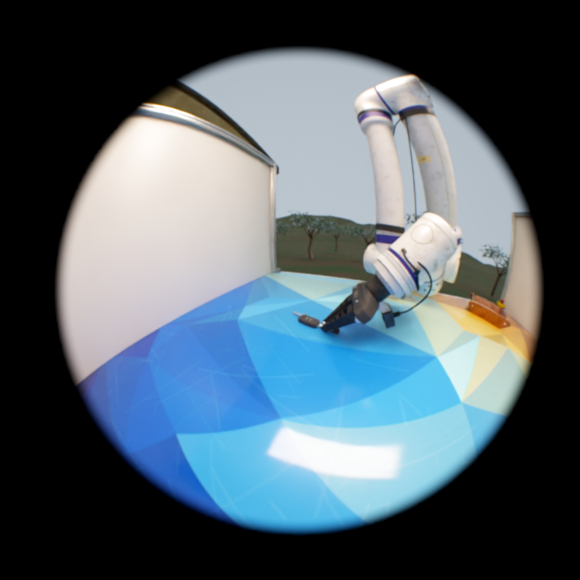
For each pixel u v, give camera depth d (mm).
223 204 453
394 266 197
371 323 360
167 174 196
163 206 234
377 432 103
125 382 87
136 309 211
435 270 167
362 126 188
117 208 97
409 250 178
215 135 256
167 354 207
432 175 176
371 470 52
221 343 279
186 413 109
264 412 146
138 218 172
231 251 563
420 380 161
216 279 510
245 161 465
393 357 232
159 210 227
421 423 87
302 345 291
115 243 124
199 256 415
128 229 152
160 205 223
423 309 412
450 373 143
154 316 270
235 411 140
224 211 470
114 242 121
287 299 517
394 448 71
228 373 205
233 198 491
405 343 265
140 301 224
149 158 109
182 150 190
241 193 523
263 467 68
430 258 158
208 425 106
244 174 495
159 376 149
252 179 554
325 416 142
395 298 510
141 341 211
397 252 196
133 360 146
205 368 205
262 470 63
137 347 186
